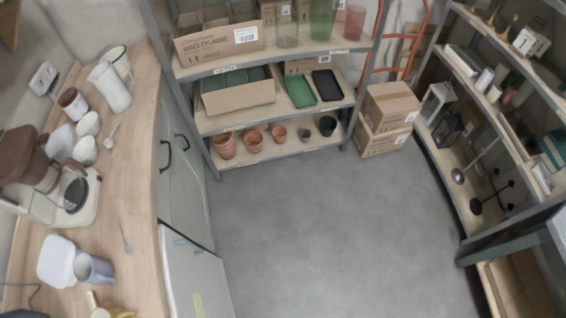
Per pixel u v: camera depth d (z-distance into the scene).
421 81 1.798
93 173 0.605
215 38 0.828
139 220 0.575
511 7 0.891
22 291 0.415
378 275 1.308
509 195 1.282
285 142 1.627
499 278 0.965
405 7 1.265
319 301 1.244
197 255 0.898
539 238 0.660
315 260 1.371
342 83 1.380
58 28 0.758
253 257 1.380
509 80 0.999
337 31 1.032
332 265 1.353
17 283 0.408
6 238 0.434
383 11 0.807
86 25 0.828
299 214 1.517
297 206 1.544
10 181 0.306
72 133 0.673
